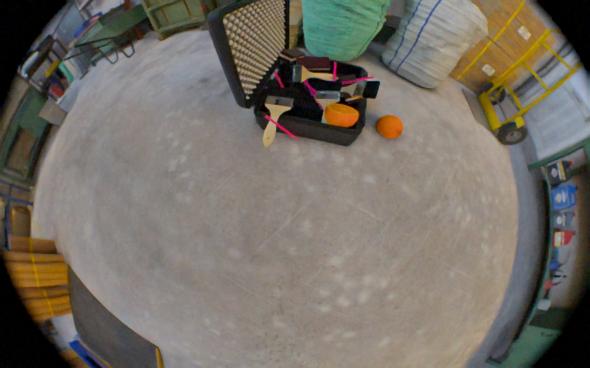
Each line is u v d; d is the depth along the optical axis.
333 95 0.477
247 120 0.557
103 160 0.488
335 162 0.523
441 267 0.430
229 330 0.348
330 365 0.310
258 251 0.437
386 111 0.603
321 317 0.382
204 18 0.731
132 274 0.366
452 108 0.666
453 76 0.774
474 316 0.338
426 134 0.585
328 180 0.505
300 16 0.594
